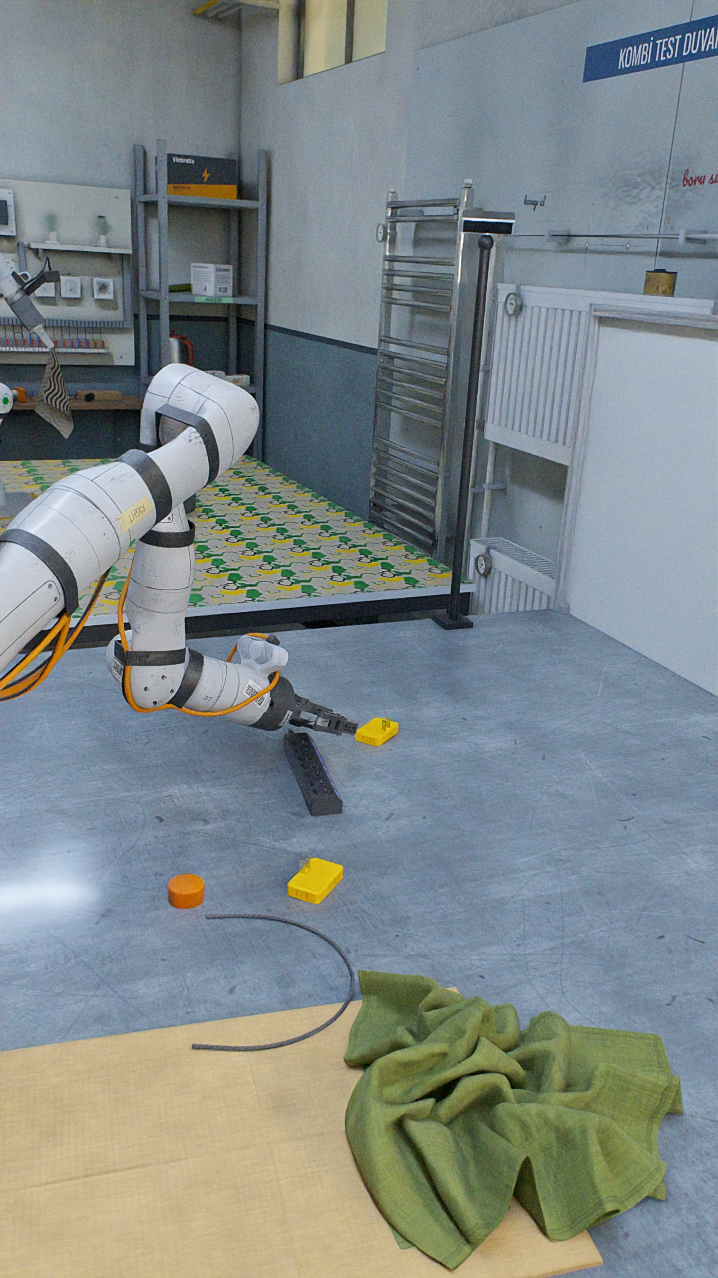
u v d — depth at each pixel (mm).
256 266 4637
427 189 3308
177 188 4487
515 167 2873
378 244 3682
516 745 1546
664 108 2348
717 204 2233
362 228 3782
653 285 2243
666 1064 941
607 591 2025
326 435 4254
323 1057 921
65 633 1000
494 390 2823
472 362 1875
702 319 1699
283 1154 822
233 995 997
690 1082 924
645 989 1038
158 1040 931
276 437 4769
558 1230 769
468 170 3086
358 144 3747
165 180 4349
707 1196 813
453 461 3323
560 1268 743
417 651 1896
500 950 1083
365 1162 783
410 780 1425
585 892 1192
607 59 2501
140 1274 723
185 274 4910
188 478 1066
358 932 1099
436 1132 808
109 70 4512
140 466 1020
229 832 1274
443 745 1533
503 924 1126
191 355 4788
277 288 4579
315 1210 776
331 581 2809
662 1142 859
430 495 3480
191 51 4619
